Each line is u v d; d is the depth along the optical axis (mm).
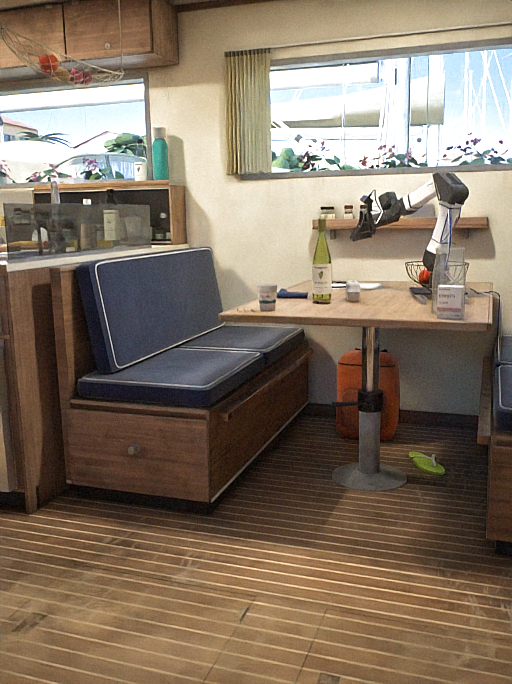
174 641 1683
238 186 3432
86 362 2533
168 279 2948
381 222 2731
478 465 2804
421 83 10712
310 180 3306
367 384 2600
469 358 3219
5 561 2091
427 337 3265
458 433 3211
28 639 1701
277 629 1724
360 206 3202
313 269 2561
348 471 2723
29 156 5958
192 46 3371
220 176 3453
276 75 5920
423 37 3016
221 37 3315
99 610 1821
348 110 11089
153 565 2051
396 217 2725
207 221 3524
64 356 2416
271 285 2342
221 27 3305
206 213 3517
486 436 2047
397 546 2139
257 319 2220
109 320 2474
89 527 2310
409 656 1609
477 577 1949
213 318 3345
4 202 3880
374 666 1576
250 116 3307
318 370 3480
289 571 2002
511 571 1978
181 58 3402
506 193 3027
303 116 11360
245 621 1760
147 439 2348
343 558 2071
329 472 2759
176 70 3422
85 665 1599
